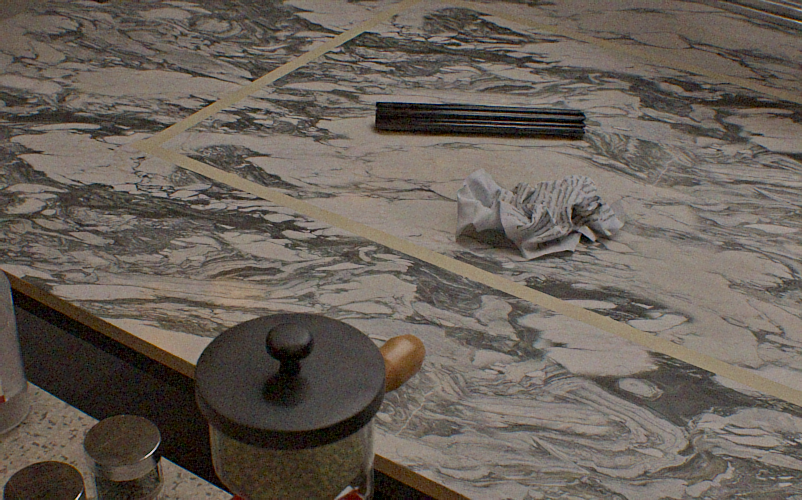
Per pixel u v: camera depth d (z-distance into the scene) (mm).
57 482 867
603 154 1435
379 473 1041
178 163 1393
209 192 1344
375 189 1358
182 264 1230
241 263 1235
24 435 1024
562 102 1541
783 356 1133
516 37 1698
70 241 1259
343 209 1322
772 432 1046
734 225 1316
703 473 1004
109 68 1589
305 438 604
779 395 1087
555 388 1089
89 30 1686
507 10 1775
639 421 1055
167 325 1148
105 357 2545
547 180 1383
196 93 1536
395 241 1274
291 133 1457
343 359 648
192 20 1719
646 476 1000
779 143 1470
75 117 1478
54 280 1202
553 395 1081
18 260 1228
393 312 1174
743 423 1055
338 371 639
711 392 1089
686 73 1621
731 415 1064
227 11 1748
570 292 1208
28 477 870
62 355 2546
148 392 2107
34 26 1694
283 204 1327
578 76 1603
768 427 1052
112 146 1422
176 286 1200
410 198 1344
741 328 1167
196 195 1338
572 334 1153
